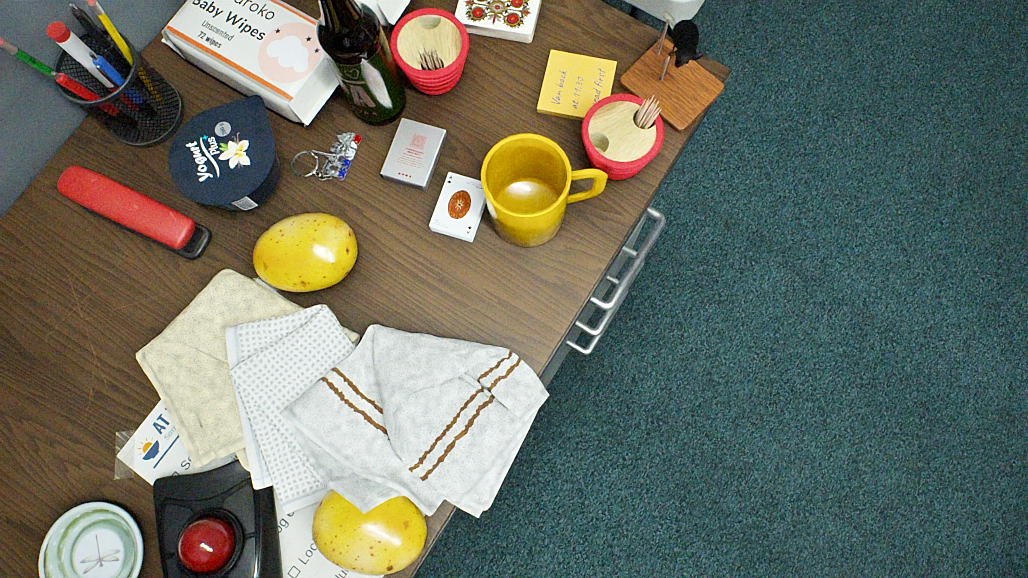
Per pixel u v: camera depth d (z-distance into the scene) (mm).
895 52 1579
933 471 1347
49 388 675
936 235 1467
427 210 711
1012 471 1343
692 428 1380
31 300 698
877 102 1548
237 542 604
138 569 609
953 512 1327
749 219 1487
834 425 1374
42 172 734
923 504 1332
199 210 718
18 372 680
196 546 581
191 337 639
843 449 1362
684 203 1500
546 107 728
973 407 1375
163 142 739
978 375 1391
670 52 683
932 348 1407
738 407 1388
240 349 629
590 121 668
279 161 729
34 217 721
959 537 1315
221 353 640
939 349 1406
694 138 1538
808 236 1474
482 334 677
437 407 636
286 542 633
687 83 731
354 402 625
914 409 1378
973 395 1381
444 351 635
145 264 705
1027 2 1603
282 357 625
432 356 628
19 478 654
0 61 658
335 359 631
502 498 1357
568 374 1414
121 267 705
